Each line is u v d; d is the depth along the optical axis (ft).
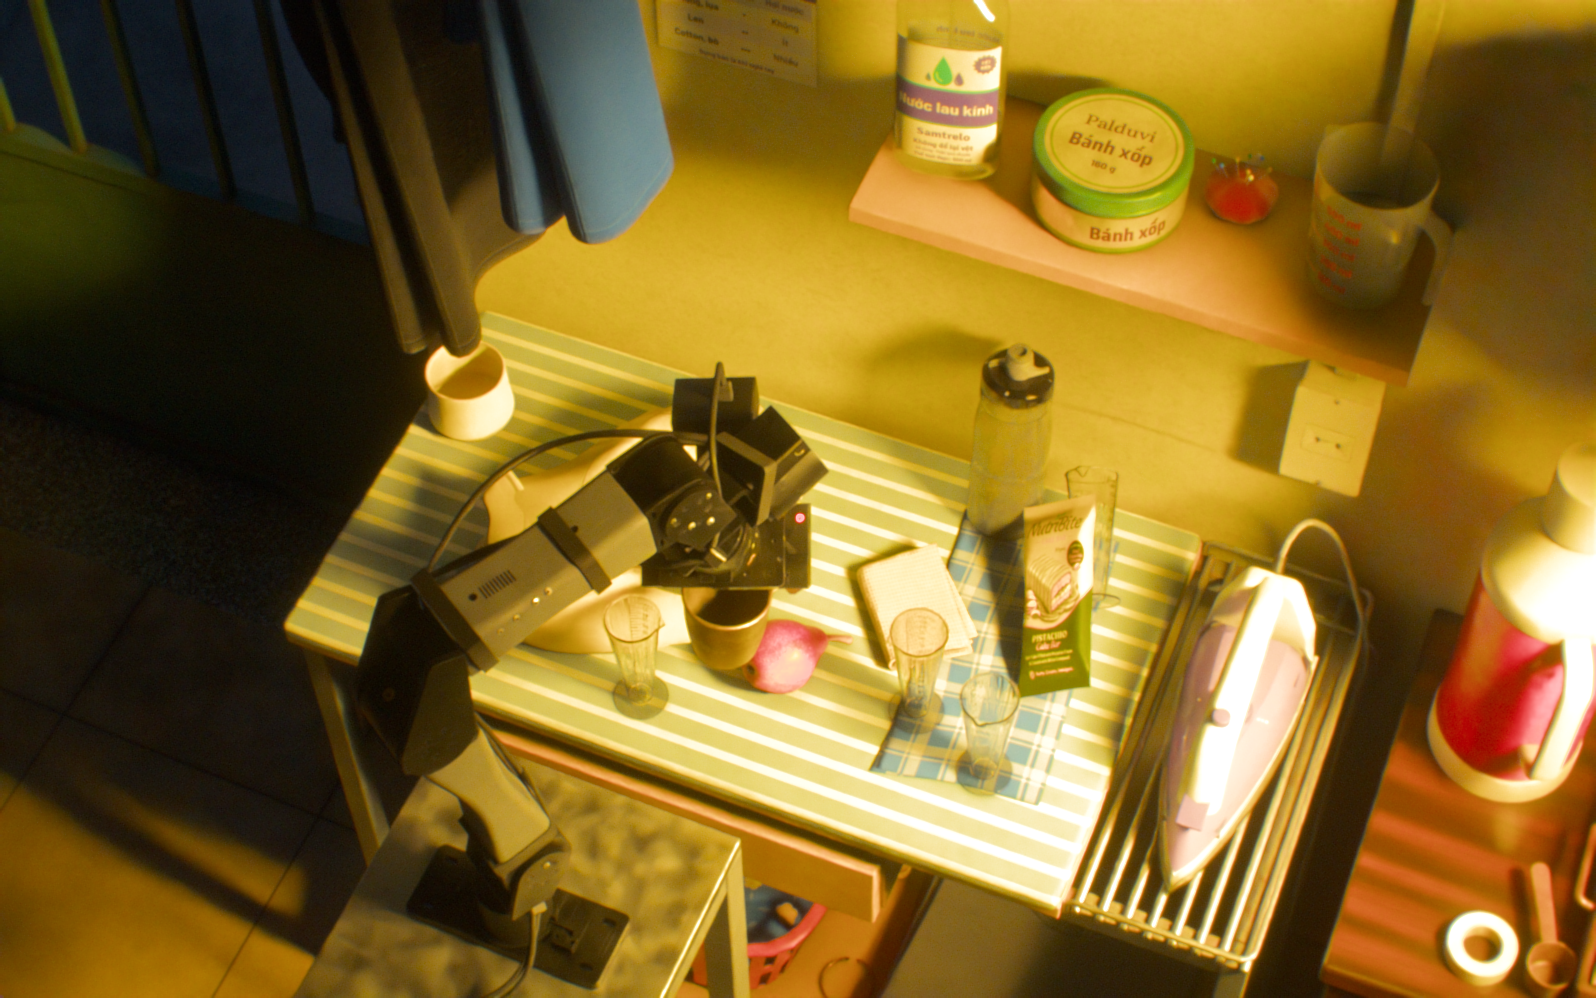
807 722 7.514
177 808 10.497
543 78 6.091
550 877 6.831
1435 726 7.342
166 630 11.063
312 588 7.847
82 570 11.274
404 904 7.170
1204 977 9.193
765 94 7.312
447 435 8.152
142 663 10.956
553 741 8.014
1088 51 6.683
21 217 10.667
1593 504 6.374
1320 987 7.875
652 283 8.188
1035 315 7.560
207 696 10.844
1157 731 8.940
